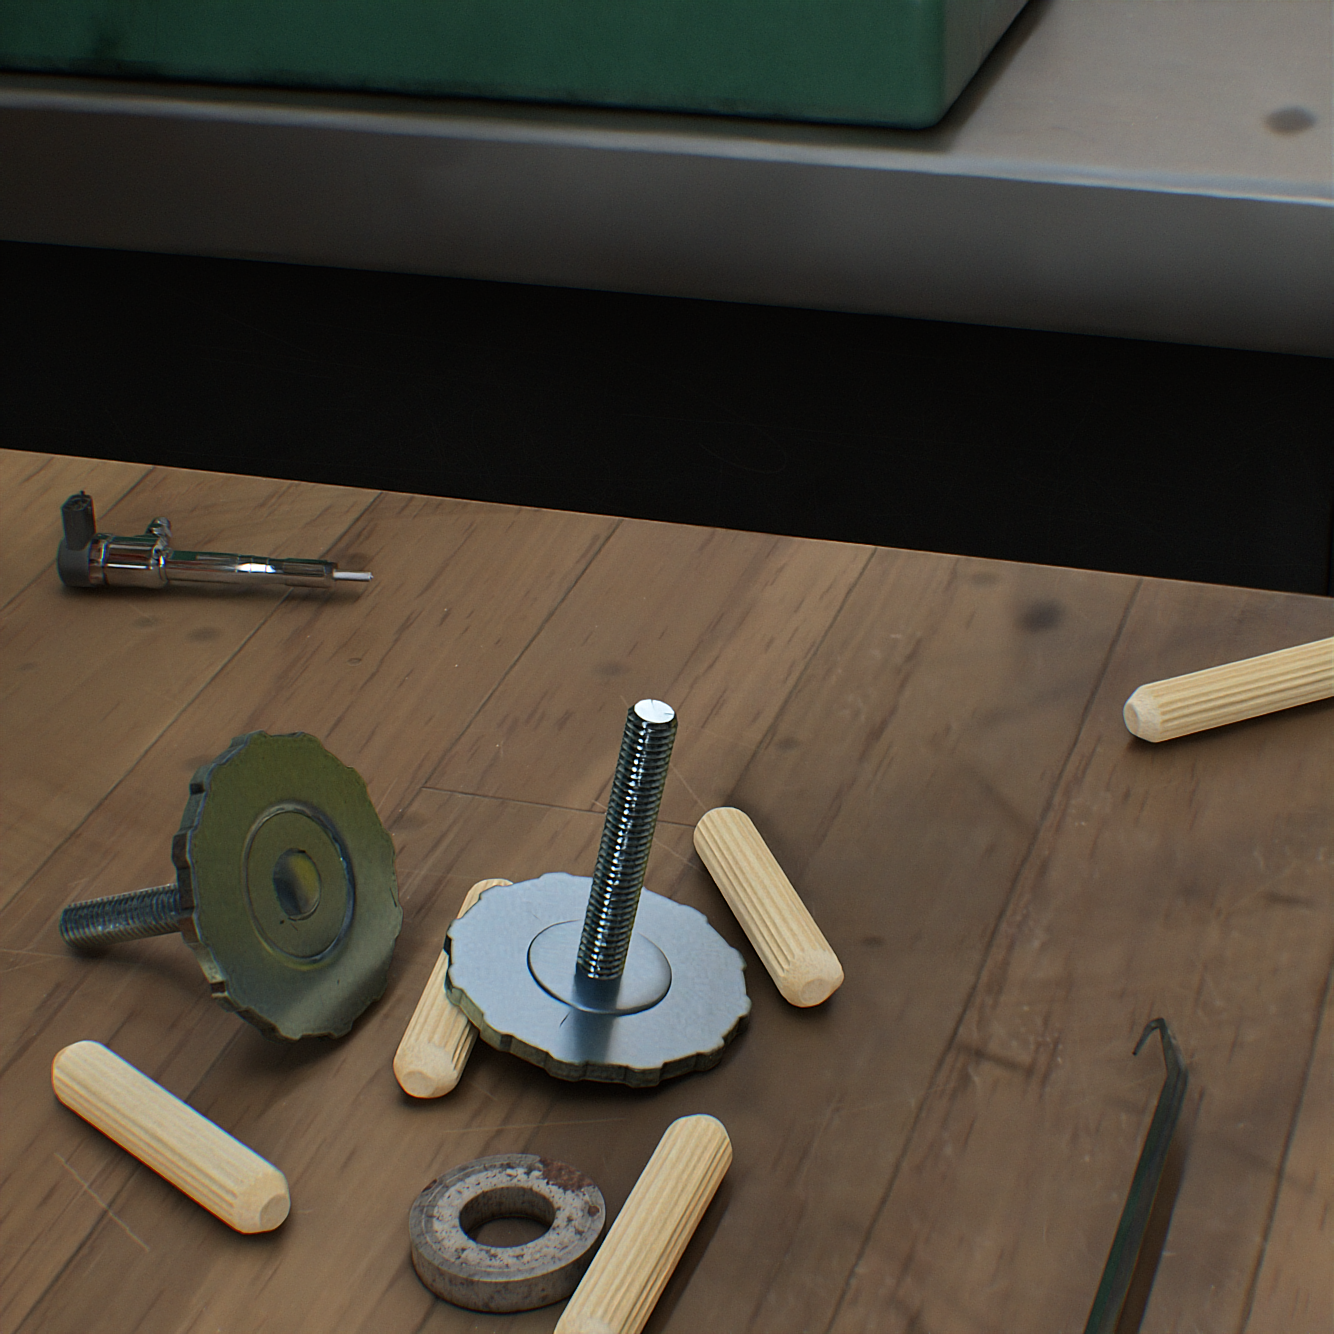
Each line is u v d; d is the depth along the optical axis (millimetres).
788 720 428
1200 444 679
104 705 439
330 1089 357
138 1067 362
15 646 456
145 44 682
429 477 748
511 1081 357
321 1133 350
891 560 469
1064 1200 334
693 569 469
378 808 411
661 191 648
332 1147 347
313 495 497
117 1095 345
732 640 448
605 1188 339
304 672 445
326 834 368
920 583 462
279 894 359
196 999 374
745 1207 335
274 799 361
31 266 755
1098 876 390
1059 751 417
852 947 378
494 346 724
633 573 468
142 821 411
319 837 367
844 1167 341
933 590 460
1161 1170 327
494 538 480
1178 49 681
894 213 634
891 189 631
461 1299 322
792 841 400
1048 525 701
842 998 369
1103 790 408
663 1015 359
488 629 454
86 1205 340
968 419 694
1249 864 391
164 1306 324
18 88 691
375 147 665
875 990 370
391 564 474
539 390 726
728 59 640
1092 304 630
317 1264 329
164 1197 340
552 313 715
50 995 376
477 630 454
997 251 631
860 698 432
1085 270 626
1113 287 626
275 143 672
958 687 434
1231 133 631
